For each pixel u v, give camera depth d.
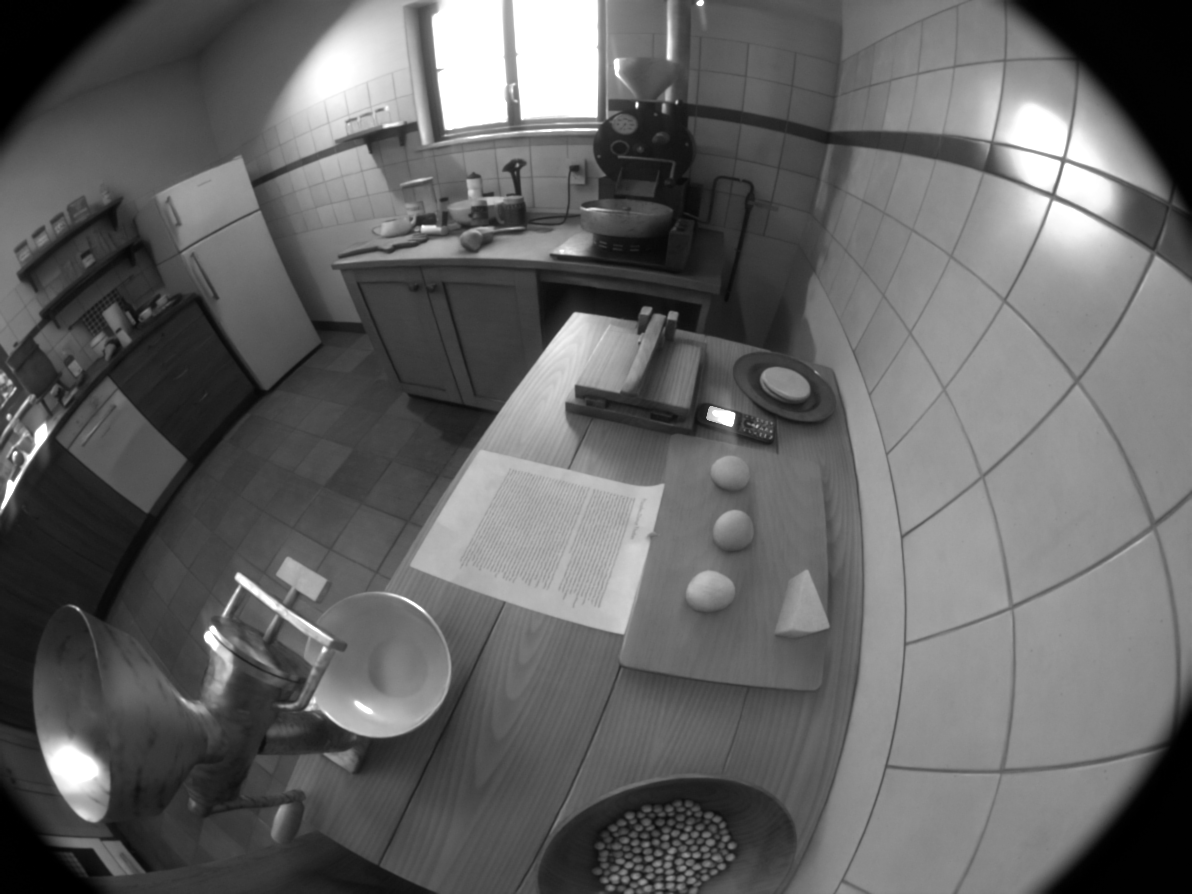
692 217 0.979
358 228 1.550
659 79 0.549
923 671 0.223
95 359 0.961
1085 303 0.086
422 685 0.339
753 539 0.432
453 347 1.324
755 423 0.564
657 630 0.368
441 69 0.813
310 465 1.550
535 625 0.396
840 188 0.647
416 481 1.484
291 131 1.008
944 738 0.146
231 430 1.740
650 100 0.626
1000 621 0.157
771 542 0.428
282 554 1.252
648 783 0.225
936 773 0.126
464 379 1.463
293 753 0.200
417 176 1.242
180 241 0.952
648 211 0.906
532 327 1.139
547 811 0.254
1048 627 0.103
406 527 1.347
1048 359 0.145
